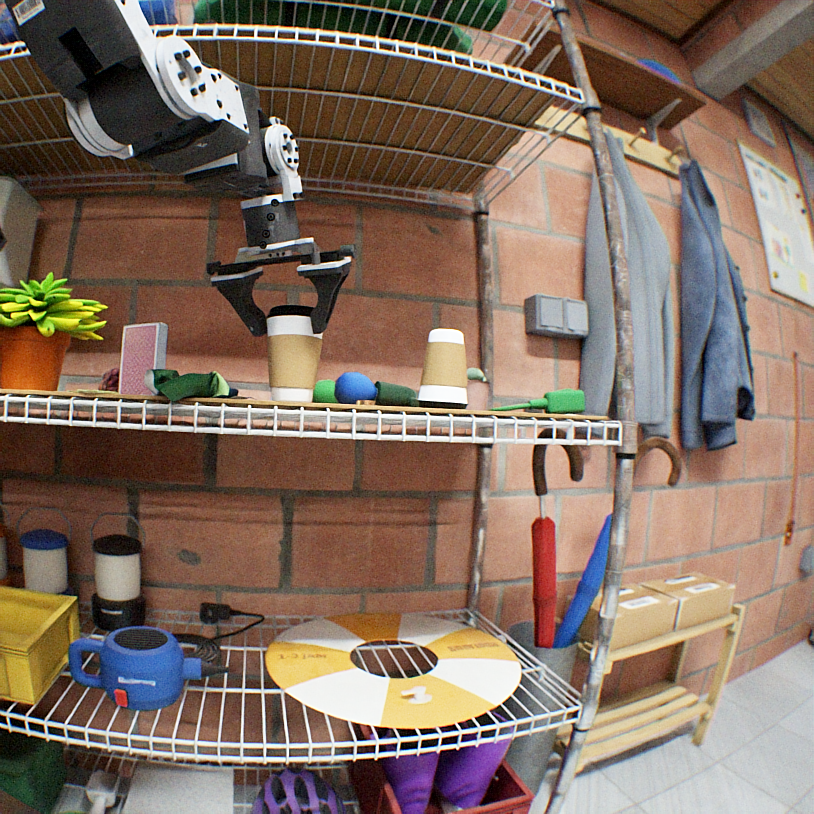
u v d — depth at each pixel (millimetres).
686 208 954
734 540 1034
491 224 996
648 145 1037
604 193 543
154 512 907
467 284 982
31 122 692
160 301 925
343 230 962
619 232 533
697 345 921
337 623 839
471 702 547
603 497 991
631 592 902
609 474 998
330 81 632
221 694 899
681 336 1037
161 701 522
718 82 1029
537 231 1006
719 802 538
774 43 700
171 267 930
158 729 883
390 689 597
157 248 929
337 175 936
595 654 514
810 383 1103
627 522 516
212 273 545
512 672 618
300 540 929
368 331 957
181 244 934
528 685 797
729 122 1124
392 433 954
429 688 596
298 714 912
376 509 945
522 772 772
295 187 464
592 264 941
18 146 764
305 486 935
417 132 753
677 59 1114
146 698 511
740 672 1032
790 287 1099
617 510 523
